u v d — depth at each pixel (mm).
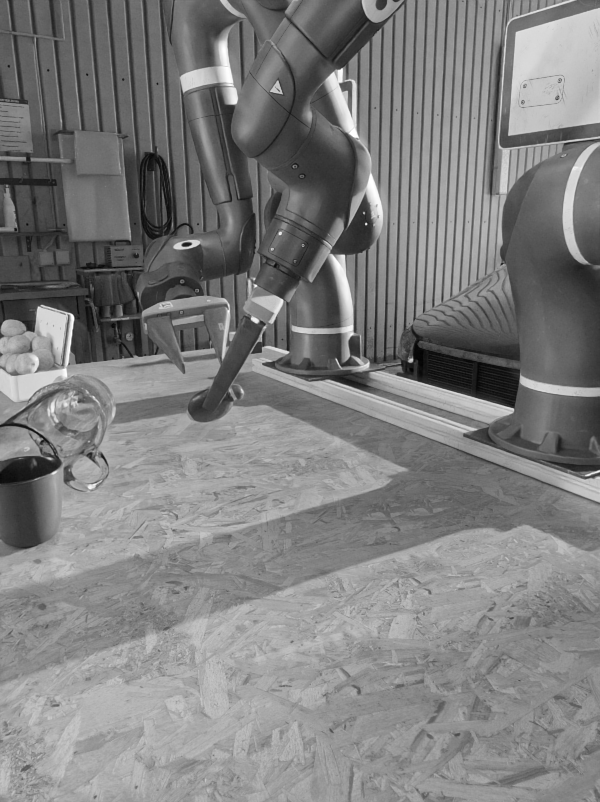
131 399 1273
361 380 1374
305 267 763
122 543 685
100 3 3845
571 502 773
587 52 751
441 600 573
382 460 920
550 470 822
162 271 1035
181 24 1002
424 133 5382
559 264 744
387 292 5558
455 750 408
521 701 450
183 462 923
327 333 1314
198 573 623
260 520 735
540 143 818
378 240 5380
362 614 554
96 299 3941
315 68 624
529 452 823
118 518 745
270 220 1221
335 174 726
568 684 466
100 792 381
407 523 723
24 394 1258
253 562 643
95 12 3841
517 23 815
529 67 812
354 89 1142
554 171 698
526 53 812
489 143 5807
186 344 4643
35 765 401
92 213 3998
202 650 509
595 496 771
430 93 5322
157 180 4272
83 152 3786
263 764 400
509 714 438
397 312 5666
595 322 788
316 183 726
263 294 754
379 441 1003
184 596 585
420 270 5701
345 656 500
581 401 809
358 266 5321
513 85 834
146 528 719
